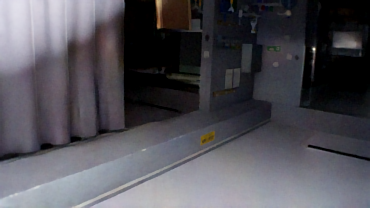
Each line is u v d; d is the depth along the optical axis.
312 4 4.697
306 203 2.427
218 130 3.695
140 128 3.320
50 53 2.355
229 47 4.408
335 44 7.404
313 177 2.931
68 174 2.106
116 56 2.924
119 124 3.066
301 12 4.561
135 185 2.659
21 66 2.164
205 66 4.166
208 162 3.273
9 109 2.215
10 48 2.113
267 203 2.430
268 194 2.583
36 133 2.349
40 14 2.312
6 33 2.089
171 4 2.564
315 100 7.285
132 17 6.923
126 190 2.577
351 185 2.750
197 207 2.353
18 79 2.176
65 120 2.537
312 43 4.995
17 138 2.275
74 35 2.573
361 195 2.553
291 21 4.686
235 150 3.666
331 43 7.485
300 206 2.380
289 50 4.785
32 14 2.278
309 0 4.535
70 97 2.703
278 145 3.885
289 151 3.669
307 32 4.664
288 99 4.923
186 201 2.441
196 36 4.239
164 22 2.508
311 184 2.777
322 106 6.565
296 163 3.290
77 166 2.252
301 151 3.675
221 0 3.933
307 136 4.304
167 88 8.236
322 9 7.309
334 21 5.951
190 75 7.375
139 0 4.451
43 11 2.308
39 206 1.924
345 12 5.628
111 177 2.415
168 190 2.617
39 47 2.361
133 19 6.912
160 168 2.907
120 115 3.060
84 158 2.414
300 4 4.549
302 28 4.593
